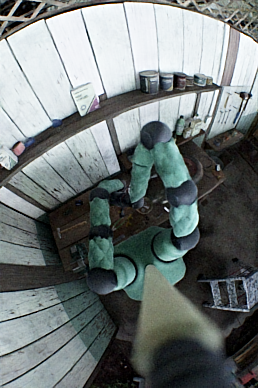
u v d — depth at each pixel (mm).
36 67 353
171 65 605
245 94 928
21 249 857
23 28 145
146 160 445
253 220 1680
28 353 291
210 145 1556
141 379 791
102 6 186
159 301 96
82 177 1160
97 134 879
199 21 281
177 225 439
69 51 362
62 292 1014
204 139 1591
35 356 307
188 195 373
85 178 1190
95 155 1031
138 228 1074
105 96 658
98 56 443
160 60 558
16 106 452
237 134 1588
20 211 1058
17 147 561
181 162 373
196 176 1102
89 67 480
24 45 226
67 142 812
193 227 424
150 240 643
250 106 1338
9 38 149
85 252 1081
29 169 804
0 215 788
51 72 415
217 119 1285
